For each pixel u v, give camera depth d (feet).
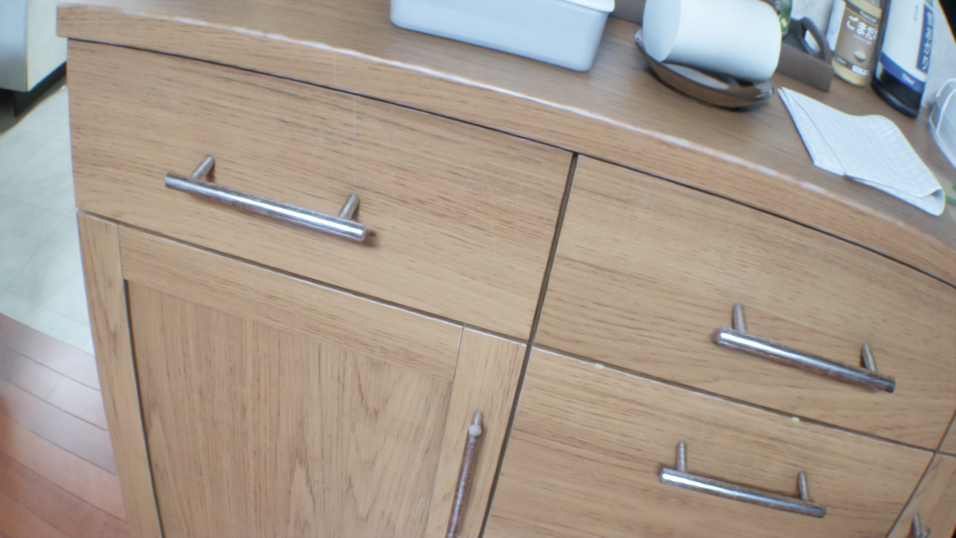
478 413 2.211
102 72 1.896
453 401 2.222
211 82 1.857
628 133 1.694
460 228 1.933
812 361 1.756
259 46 1.756
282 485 2.613
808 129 1.882
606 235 1.863
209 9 1.811
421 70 1.718
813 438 2.046
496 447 2.281
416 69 1.719
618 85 1.850
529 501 2.372
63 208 5.868
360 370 2.268
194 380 2.443
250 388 2.403
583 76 1.849
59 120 6.949
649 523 2.328
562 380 2.109
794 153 1.775
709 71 1.897
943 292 1.721
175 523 2.900
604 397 2.111
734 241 1.799
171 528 2.928
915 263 1.679
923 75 2.281
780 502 2.006
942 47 2.515
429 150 1.842
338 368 2.282
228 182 1.998
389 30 1.858
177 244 2.139
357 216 1.974
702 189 1.726
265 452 2.544
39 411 4.256
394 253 2.008
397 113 1.809
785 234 1.760
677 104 1.837
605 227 1.853
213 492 2.727
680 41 1.779
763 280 1.834
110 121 1.971
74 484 3.938
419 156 1.855
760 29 1.809
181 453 2.654
